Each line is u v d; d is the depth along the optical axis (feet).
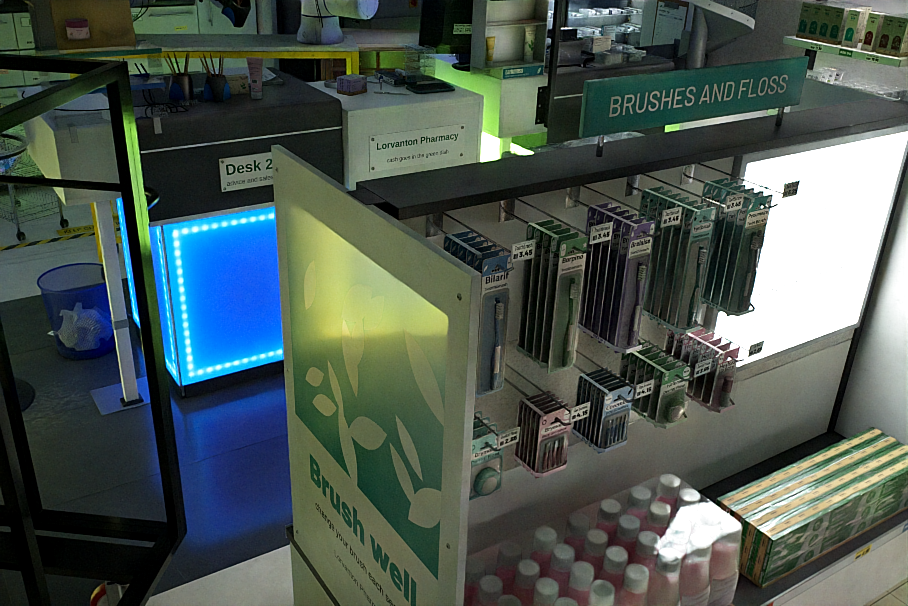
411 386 4.310
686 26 15.416
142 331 6.302
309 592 6.504
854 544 6.718
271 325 10.382
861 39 12.269
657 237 5.189
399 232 4.067
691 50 13.818
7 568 6.856
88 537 8.036
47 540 7.056
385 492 4.875
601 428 5.174
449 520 4.281
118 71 5.495
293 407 5.891
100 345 10.873
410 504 4.626
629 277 4.771
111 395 10.147
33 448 9.209
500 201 4.814
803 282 6.716
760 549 6.176
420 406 4.274
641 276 4.755
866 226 6.897
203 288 9.706
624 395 5.170
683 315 5.177
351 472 5.246
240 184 9.412
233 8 8.953
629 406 5.241
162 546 7.042
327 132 9.749
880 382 7.595
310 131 9.626
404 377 4.354
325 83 10.623
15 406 6.868
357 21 21.600
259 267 9.987
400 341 4.304
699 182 5.688
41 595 5.086
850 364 7.770
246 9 8.990
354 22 21.742
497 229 4.894
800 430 7.794
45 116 8.643
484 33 10.551
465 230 4.770
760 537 6.154
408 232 4.029
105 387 10.295
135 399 10.019
